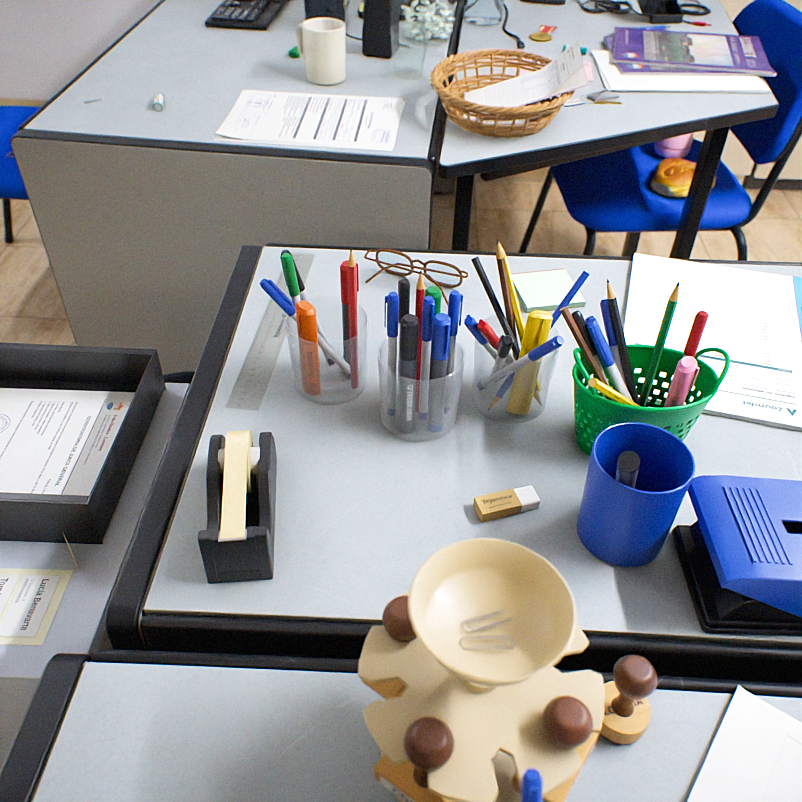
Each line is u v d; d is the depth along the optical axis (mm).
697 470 782
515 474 773
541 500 749
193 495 745
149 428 982
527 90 1380
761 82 1545
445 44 1697
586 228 1835
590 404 743
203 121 1376
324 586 672
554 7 1902
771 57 1769
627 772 563
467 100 1299
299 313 781
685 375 725
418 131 1367
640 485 724
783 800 548
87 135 1322
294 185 1316
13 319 2177
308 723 584
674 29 1793
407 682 503
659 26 1777
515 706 493
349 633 642
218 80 1517
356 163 1279
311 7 1716
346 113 1413
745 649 638
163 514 727
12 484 899
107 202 1376
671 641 642
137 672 612
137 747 569
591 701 497
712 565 669
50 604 794
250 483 698
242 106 1424
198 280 1464
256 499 721
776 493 663
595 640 640
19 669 742
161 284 1479
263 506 688
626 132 1380
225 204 1353
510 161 1316
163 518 724
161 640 658
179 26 1741
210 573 662
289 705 594
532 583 487
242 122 1373
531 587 487
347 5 1883
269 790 549
